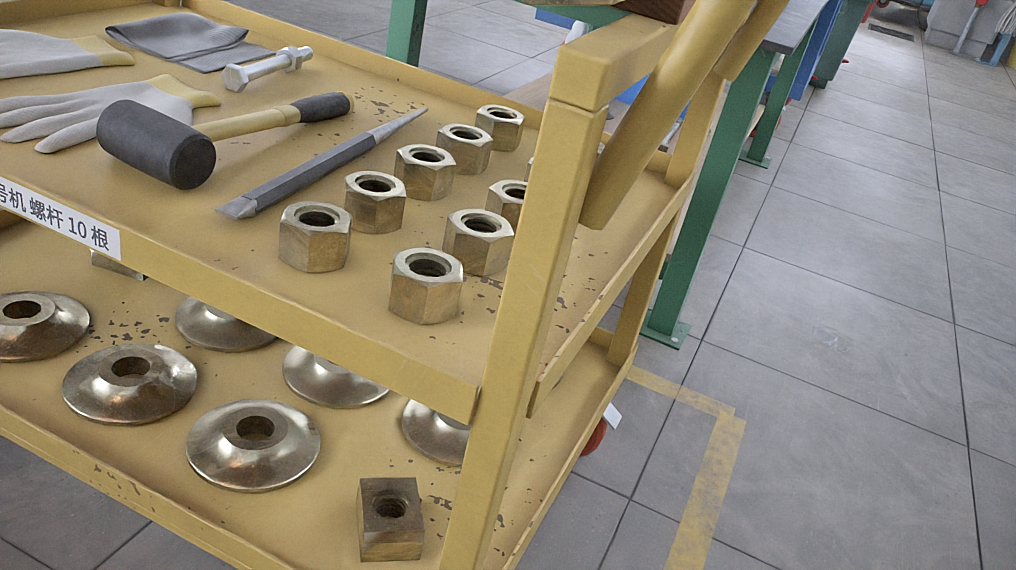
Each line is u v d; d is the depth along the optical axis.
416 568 0.788
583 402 1.062
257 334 1.030
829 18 2.453
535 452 0.962
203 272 0.613
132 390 0.884
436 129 1.013
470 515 0.608
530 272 0.499
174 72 1.000
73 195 0.708
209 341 1.002
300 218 0.691
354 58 1.154
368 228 0.747
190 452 0.844
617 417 1.161
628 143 0.473
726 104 1.332
